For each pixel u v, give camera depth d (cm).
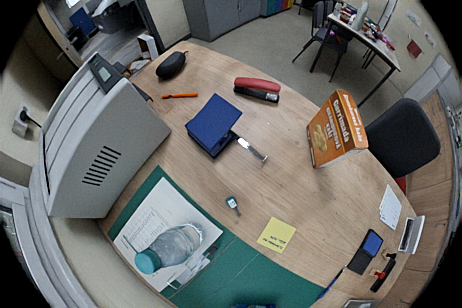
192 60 52.8
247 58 152.1
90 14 286.9
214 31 153.9
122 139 27.4
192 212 33.9
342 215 31.9
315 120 34.4
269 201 35.0
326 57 153.9
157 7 103.2
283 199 35.0
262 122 42.0
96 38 278.4
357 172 35.4
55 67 52.5
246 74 48.4
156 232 32.3
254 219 33.8
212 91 46.5
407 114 25.2
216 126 35.4
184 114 44.2
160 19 119.8
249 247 31.3
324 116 29.8
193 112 44.3
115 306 12.4
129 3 154.2
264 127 41.5
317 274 26.8
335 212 32.5
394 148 38.0
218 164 38.7
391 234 25.8
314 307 21.9
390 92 135.8
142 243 31.1
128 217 34.4
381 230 27.6
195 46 56.4
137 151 33.8
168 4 109.4
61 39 20.8
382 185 32.8
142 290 24.7
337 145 25.5
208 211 35.0
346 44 101.1
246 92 44.7
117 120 23.6
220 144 37.3
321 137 31.9
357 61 155.5
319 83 137.4
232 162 38.7
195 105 45.1
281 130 40.9
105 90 20.5
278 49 157.6
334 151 26.7
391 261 20.4
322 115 30.7
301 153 38.5
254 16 180.4
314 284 25.5
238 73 48.7
